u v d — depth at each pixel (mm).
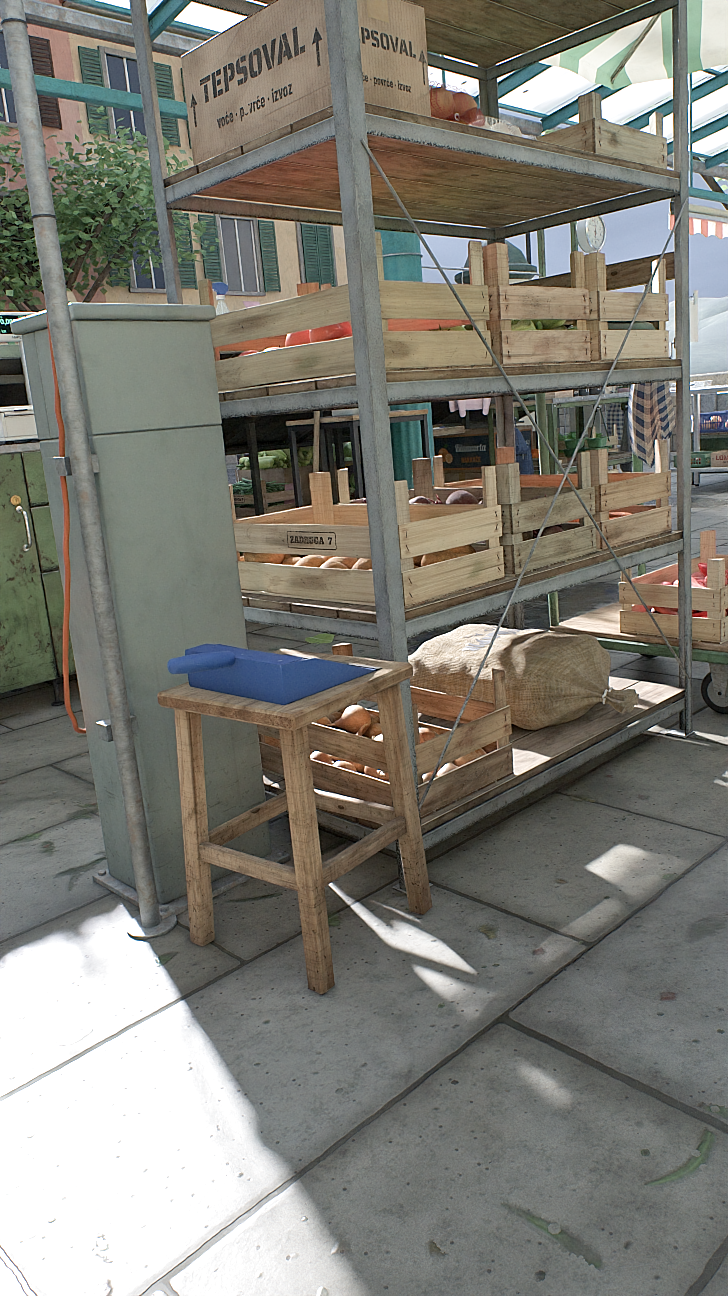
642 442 2377
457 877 1775
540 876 1752
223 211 1918
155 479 1634
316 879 1423
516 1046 1294
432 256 1573
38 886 1886
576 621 2839
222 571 1751
